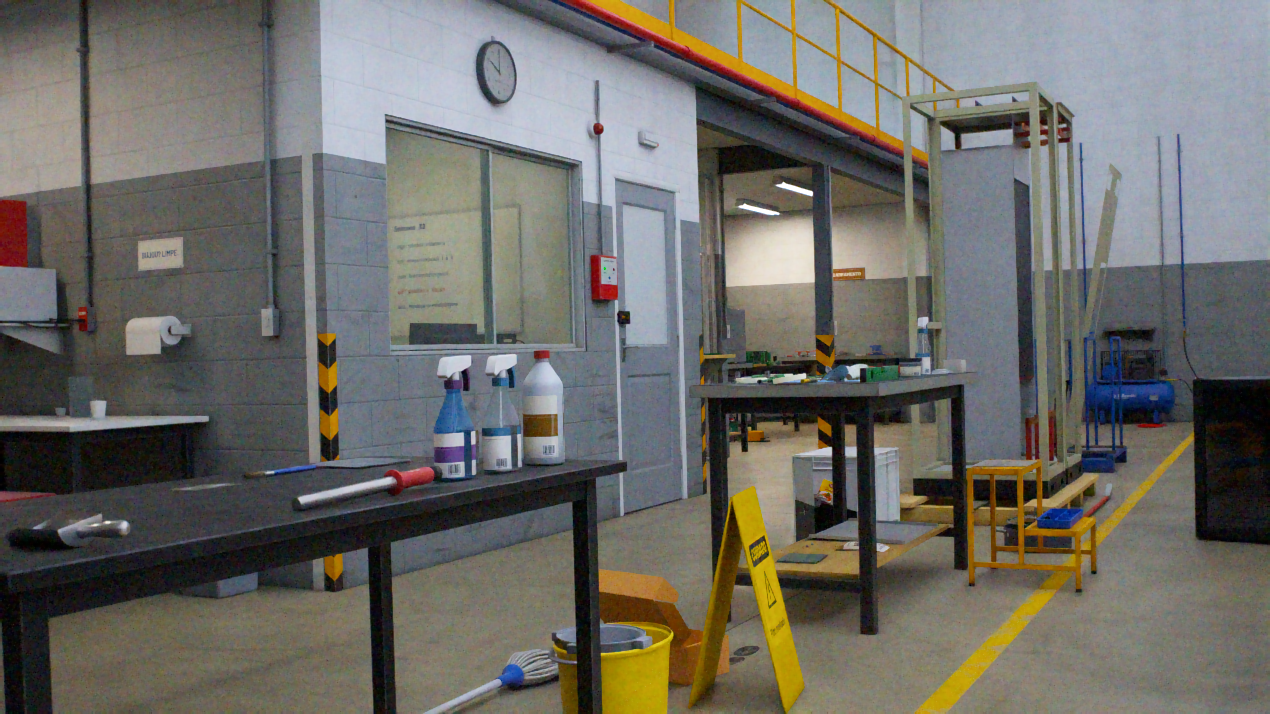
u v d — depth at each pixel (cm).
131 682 387.1
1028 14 1554.3
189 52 572.2
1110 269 1514.6
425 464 275.6
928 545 618.5
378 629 294.7
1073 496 712.4
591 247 739.4
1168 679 358.4
